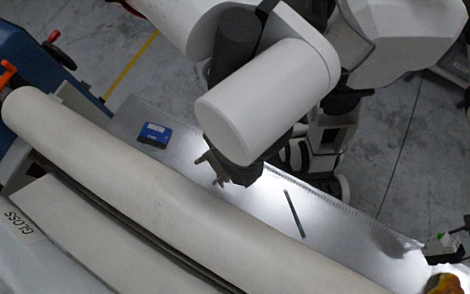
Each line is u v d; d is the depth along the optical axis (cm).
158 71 198.0
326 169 102.6
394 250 66.5
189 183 35.4
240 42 18.1
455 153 162.6
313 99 19.7
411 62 47.0
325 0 42.3
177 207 32.2
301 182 74.3
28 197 49.0
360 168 164.1
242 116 16.4
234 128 16.3
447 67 160.9
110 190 34.1
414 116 173.3
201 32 20.7
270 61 18.4
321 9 42.0
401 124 172.0
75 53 210.9
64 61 67.6
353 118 83.1
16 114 38.7
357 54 44.3
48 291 34.3
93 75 201.4
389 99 178.6
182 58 200.5
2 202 43.7
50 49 60.7
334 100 74.7
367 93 67.6
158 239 51.1
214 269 31.5
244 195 74.1
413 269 64.4
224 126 17.1
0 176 53.6
